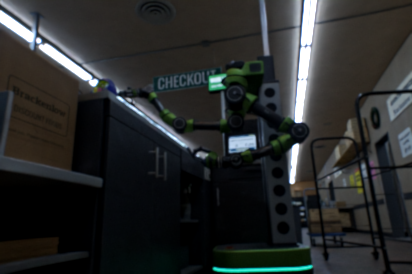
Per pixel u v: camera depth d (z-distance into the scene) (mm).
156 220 1363
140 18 4201
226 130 1997
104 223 978
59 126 974
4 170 654
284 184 1563
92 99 1086
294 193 21796
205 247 2102
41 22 4245
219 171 2433
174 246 1544
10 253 753
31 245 809
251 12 4181
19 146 821
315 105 7615
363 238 6446
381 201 6984
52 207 1008
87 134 1052
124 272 1065
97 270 936
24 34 4358
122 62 5305
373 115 6930
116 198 1060
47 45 4671
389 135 6102
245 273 1353
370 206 8015
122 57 5119
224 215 2332
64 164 980
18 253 776
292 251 1368
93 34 4525
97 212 980
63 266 944
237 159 1471
